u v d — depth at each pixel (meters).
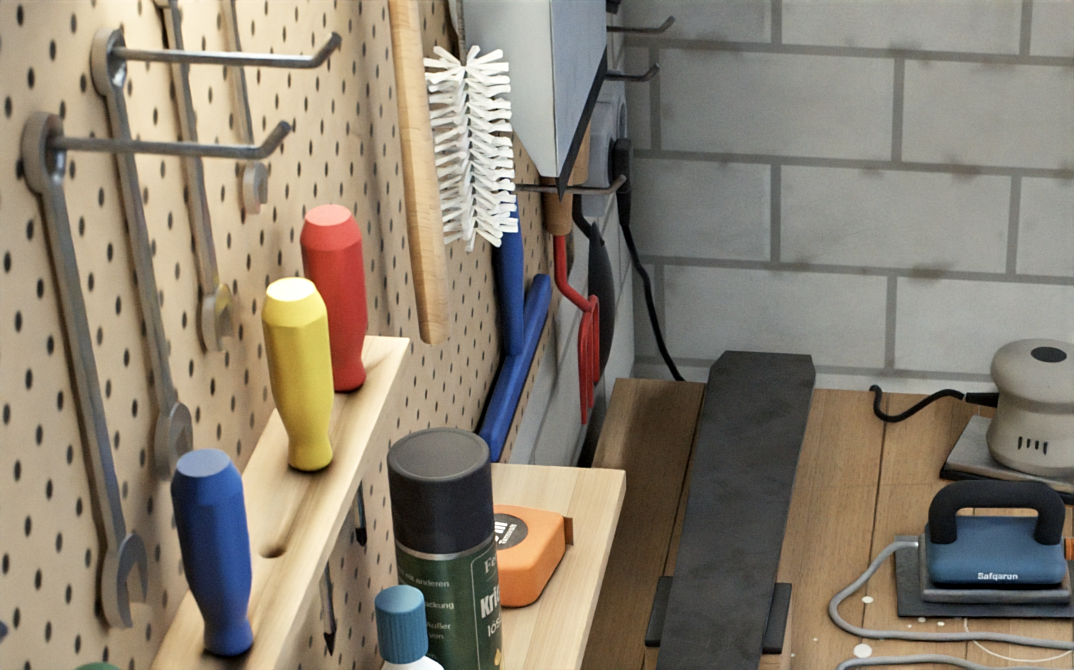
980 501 2.225
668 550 2.324
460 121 1.598
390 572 1.610
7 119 0.943
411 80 1.445
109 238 1.060
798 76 2.641
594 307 2.143
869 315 2.791
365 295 1.310
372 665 1.575
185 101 1.130
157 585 1.148
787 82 2.645
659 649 2.030
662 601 2.101
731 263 2.768
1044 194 2.693
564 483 1.766
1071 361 2.353
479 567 1.466
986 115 2.648
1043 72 2.617
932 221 2.721
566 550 1.700
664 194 2.729
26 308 0.972
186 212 1.159
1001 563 2.231
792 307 2.793
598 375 2.203
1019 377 2.341
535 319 1.975
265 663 1.147
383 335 1.555
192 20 1.153
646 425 2.492
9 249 0.952
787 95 2.653
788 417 2.314
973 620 2.240
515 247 1.874
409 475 1.428
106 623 1.083
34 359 0.983
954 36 2.602
